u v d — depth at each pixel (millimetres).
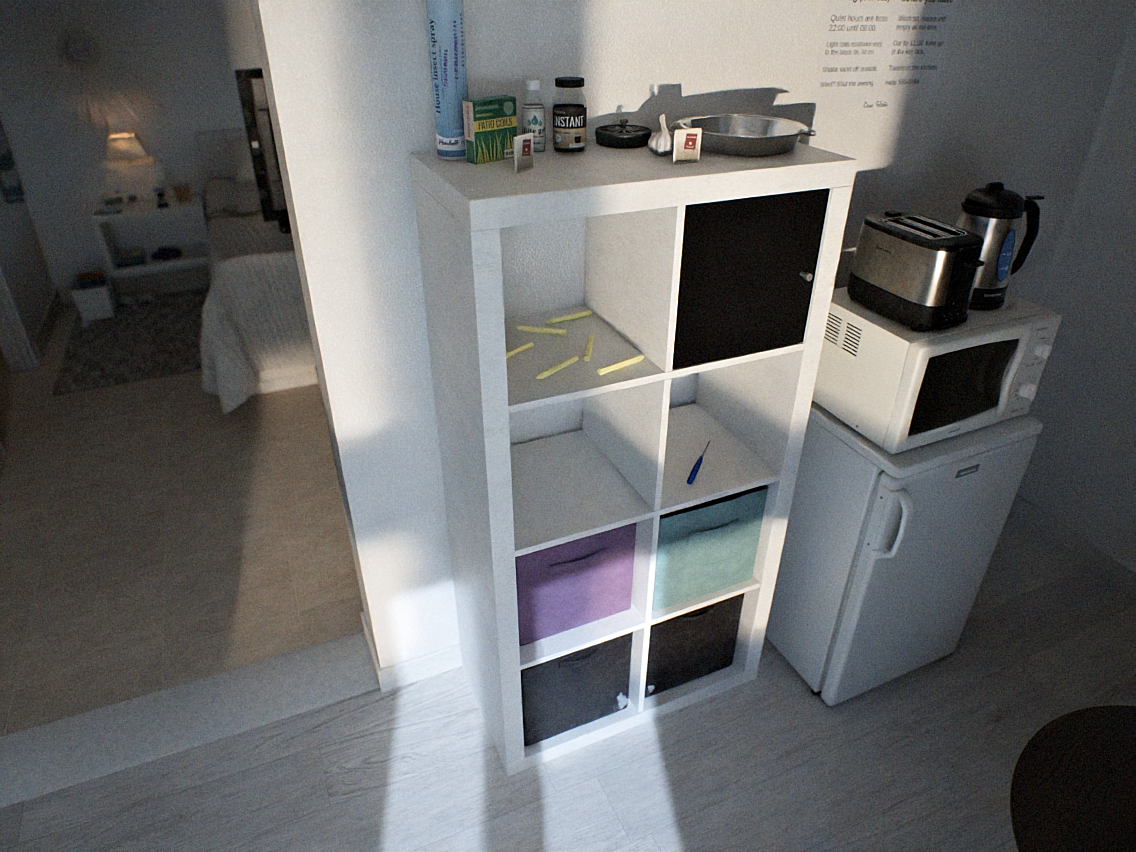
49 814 1830
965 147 2096
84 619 2397
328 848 1773
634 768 1961
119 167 4469
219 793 1890
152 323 4406
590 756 1992
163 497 2961
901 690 2173
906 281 1601
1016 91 2074
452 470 1739
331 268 1535
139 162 4501
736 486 1768
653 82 1627
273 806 1862
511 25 1451
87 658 2259
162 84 4359
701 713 2109
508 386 1452
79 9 4019
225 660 2261
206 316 3342
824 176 1427
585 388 1446
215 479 3068
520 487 1762
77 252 4591
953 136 2058
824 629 2037
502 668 1727
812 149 1517
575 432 1971
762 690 2176
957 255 1526
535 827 1823
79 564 2621
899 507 1741
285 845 1777
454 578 2033
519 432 1934
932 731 2053
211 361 3460
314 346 1779
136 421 3460
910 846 1777
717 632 2062
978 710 2111
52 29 4010
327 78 1365
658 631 1954
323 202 1467
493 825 1827
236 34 4392
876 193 2042
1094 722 1437
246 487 3022
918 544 1859
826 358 1827
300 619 2409
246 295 3342
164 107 4418
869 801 1878
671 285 1409
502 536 1531
